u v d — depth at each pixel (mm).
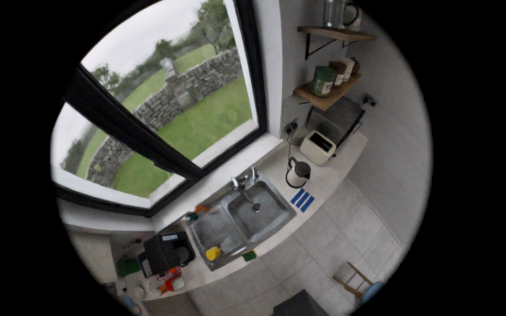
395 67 276
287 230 700
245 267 1247
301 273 1036
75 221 211
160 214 826
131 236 586
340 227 1184
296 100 639
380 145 720
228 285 1136
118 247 564
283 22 246
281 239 679
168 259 494
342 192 1400
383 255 690
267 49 386
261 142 936
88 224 283
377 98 549
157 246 517
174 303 767
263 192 1036
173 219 782
